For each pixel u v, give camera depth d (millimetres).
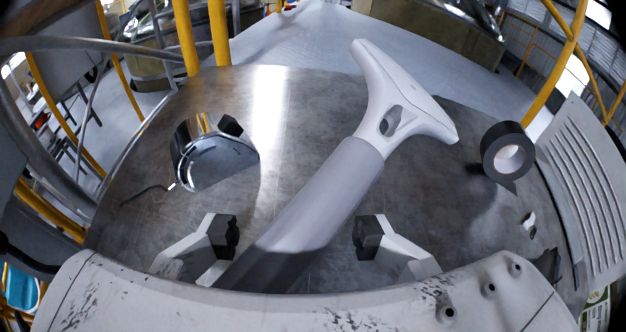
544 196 212
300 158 217
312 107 278
